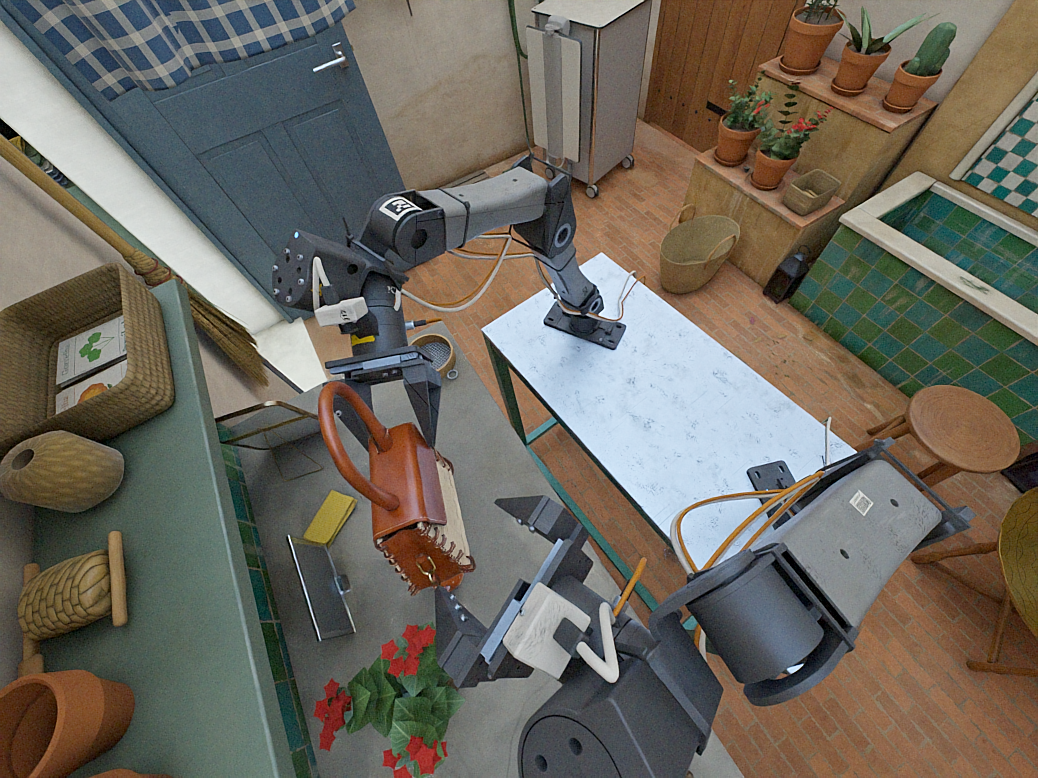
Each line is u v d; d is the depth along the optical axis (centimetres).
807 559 24.3
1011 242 152.4
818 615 23.4
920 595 139.2
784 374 185.0
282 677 65.8
